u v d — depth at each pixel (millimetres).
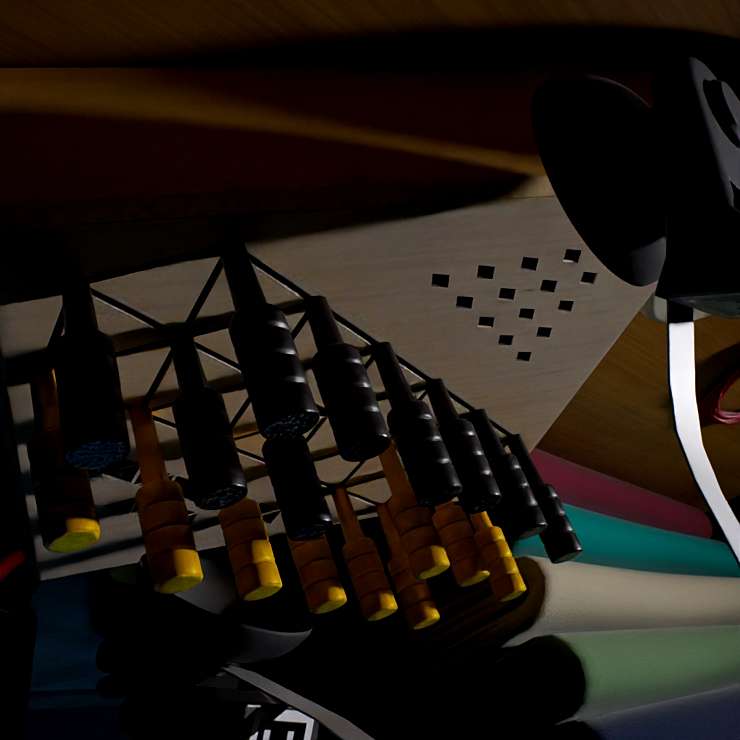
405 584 260
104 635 406
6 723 344
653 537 395
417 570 217
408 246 170
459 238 173
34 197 137
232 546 196
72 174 142
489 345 212
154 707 381
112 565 252
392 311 187
